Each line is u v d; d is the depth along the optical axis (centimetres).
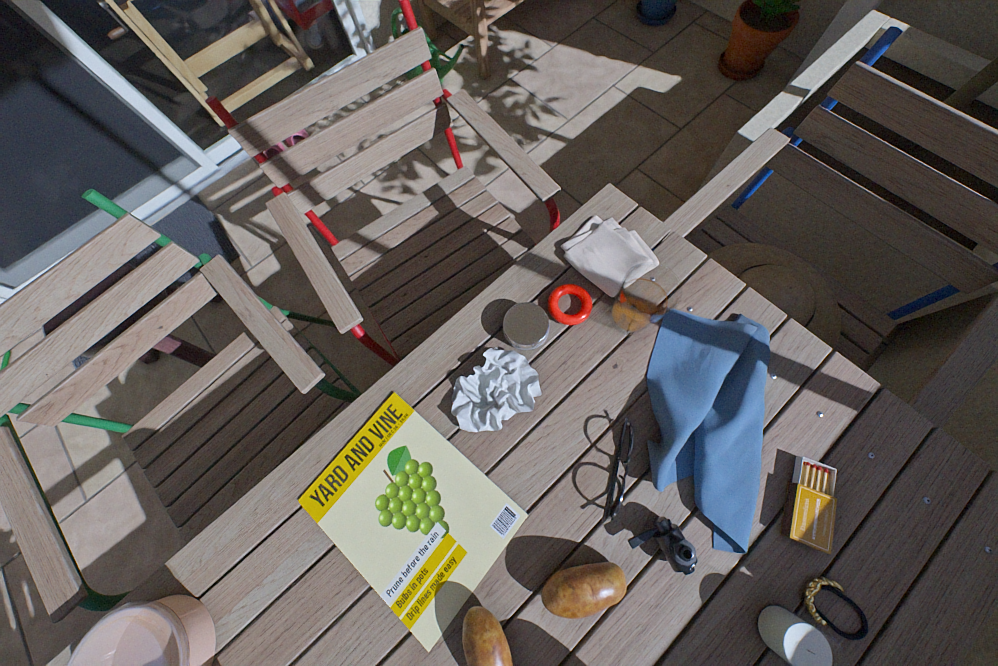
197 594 50.3
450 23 198.0
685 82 171.2
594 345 57.9
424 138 94.7
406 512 51.4
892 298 102.8
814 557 46.5
